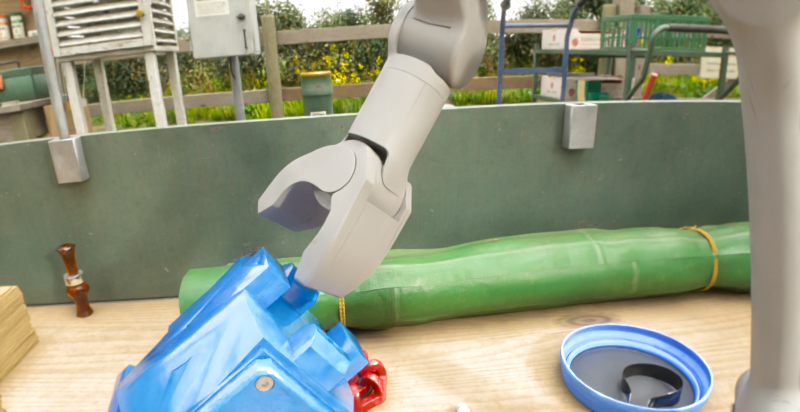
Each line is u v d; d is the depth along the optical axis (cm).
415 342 68.8
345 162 39.2
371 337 70.6
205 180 78.0
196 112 728.0
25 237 80.6
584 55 248.7
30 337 71.9
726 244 71.0
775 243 29.6
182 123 236.7
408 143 40.2
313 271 39.0
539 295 70.0
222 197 79.2
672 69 309.8
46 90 217.0
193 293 66.6
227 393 33.6
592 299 73.1
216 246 82.5
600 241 72.1
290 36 304.3
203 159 76.7
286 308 46.3
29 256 82.0
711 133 77.6
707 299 73.7
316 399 36.5
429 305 68.1
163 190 78.4
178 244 82.1
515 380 59.6
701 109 76.0
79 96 203.5
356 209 38.2
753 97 28.0
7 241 80.7
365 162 38.0
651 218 83.3
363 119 40.5
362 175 37.8
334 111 680.2
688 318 69.1
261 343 34.9
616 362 60.4
